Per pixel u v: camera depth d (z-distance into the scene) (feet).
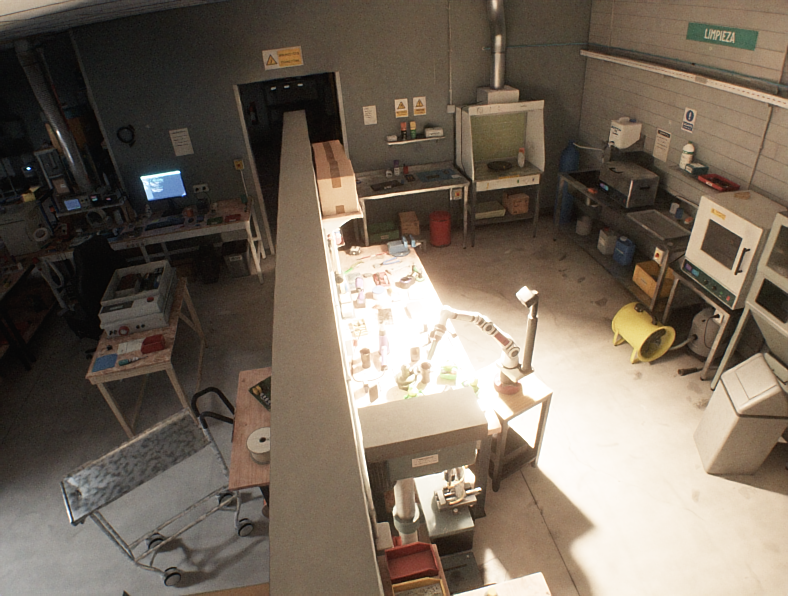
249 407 5.906
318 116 34.573
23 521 9.846
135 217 17.627
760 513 8.717
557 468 10.303
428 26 16.097
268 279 18.271
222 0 14.178
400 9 15.623
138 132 16.224
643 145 15.441
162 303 11.608
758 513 8.726
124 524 9.793
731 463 9.348
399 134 18.133
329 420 3.025
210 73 15.644
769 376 8.356
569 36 17.080
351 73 16.550
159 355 10.643
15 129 30.554
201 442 7.976
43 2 4.644
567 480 10.018
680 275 12.204
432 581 4.385
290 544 2.329
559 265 17.510
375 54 16.329
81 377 14.119
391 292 11.521
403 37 16.167
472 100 17.882
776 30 9.613
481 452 8.247
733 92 10.957
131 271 12.754
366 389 8.700
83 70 14.690
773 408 8.281
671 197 14.534
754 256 9.832
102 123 15.773
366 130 17.814
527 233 19.843
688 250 11.906
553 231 18.979
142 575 8.798
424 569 4.416
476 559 8.753
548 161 19.914
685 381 12.076
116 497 7.040
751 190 11.199
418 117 17.892
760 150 10.829
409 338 9.997
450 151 18.895
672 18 12.813
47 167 32.516
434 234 19.075
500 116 18.014
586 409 11.650
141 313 11.233
